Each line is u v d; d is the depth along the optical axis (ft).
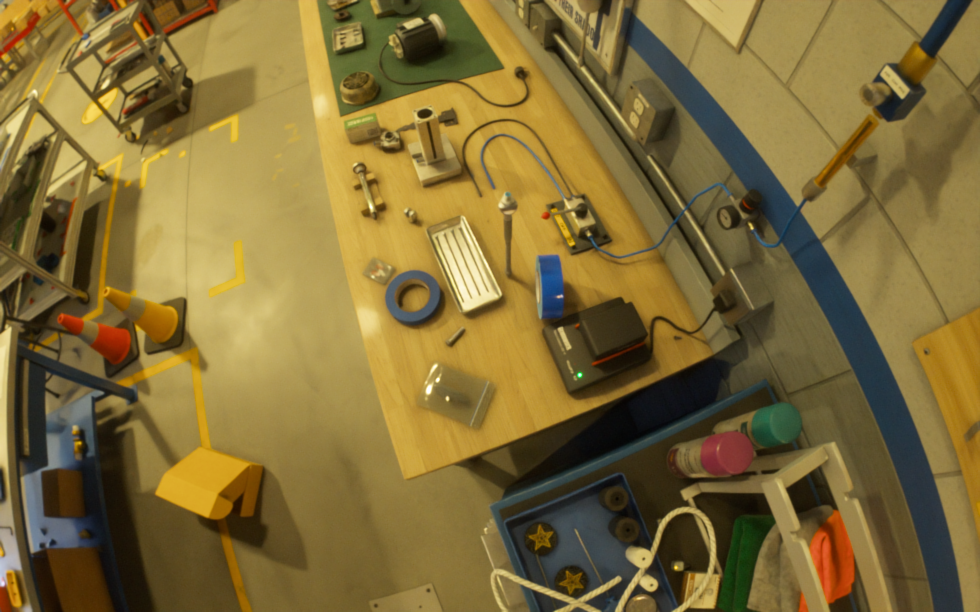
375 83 3.921
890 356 1.601
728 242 2.620
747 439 1.791
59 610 3.282
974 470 1.138
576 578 2.135
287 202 7.108
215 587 4.821
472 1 4.638
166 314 6.037
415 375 2.966
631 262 3.264
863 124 1.198
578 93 3.553
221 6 10.252
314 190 7.182
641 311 3.119
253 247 6.788
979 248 1.014
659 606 2.077
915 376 1.470
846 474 1.487
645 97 2.600
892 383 1.617
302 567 5.007
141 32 9.182
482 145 3.699
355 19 4.557
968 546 1.167
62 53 11.149
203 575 4.873
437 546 5.156
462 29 4.377
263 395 5.870
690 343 3.026
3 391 3.047
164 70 7.491
